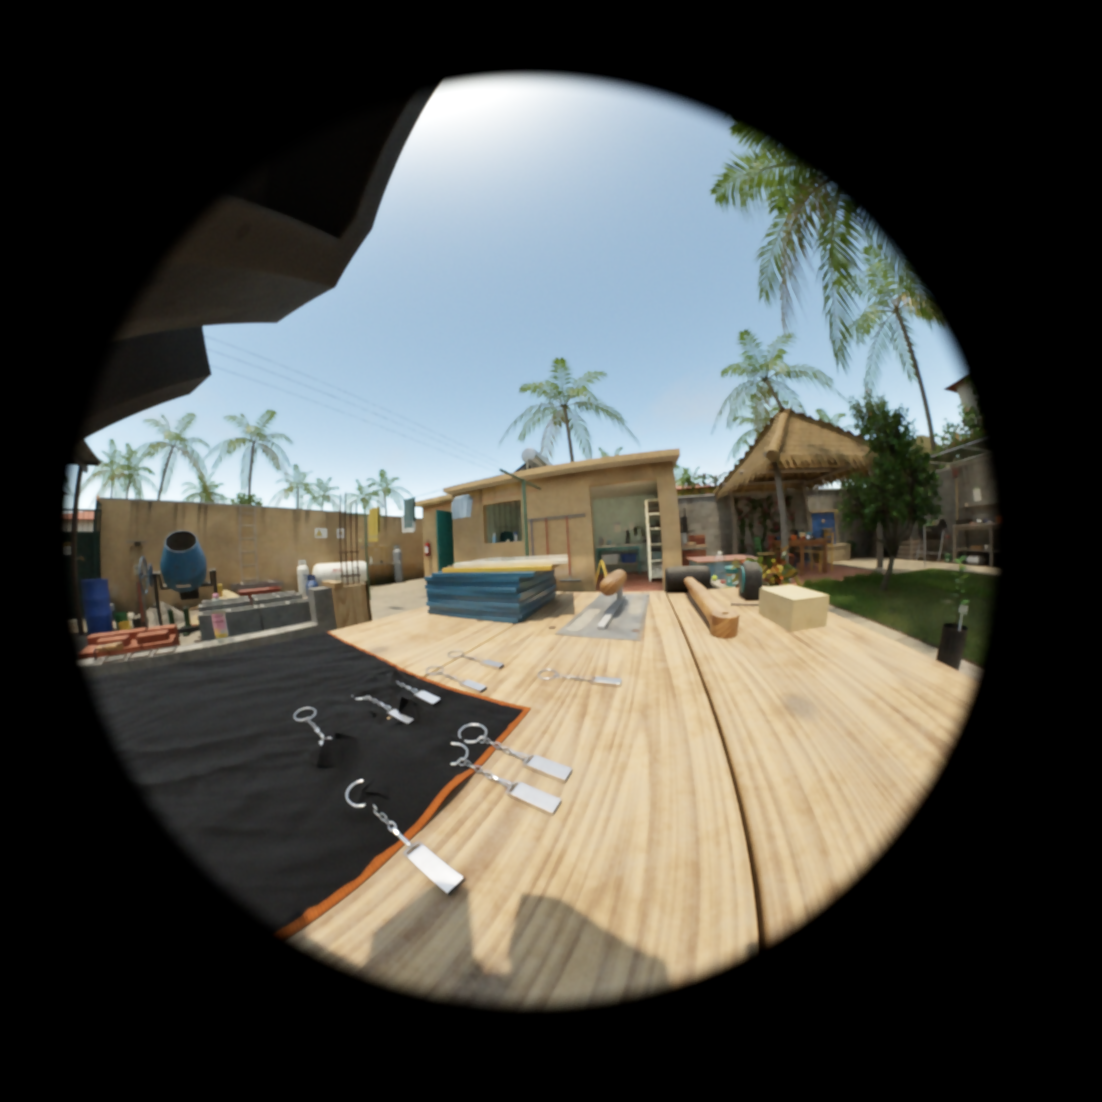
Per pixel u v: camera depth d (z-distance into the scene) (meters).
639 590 4.617
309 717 0.119
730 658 0.190
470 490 5.905
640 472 4.358
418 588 6.344
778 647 0.180
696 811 0.061
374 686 0.177
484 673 0.225
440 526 6.242
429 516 7.363
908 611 0.882
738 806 0.058
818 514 4.966
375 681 0.187
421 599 4.846
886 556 3.256
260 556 3.921
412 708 0.145
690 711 0.134
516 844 0.060
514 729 0.142
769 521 5.797
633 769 0.097
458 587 0.429
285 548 4.518
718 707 0.129
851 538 4.391
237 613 0.858
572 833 0.064
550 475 5.031
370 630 0.344
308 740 0.099
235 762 0.056
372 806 0.067
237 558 3.405
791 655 0.157
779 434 3.278
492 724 0.146
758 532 5.967
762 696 0.122
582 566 4.844
